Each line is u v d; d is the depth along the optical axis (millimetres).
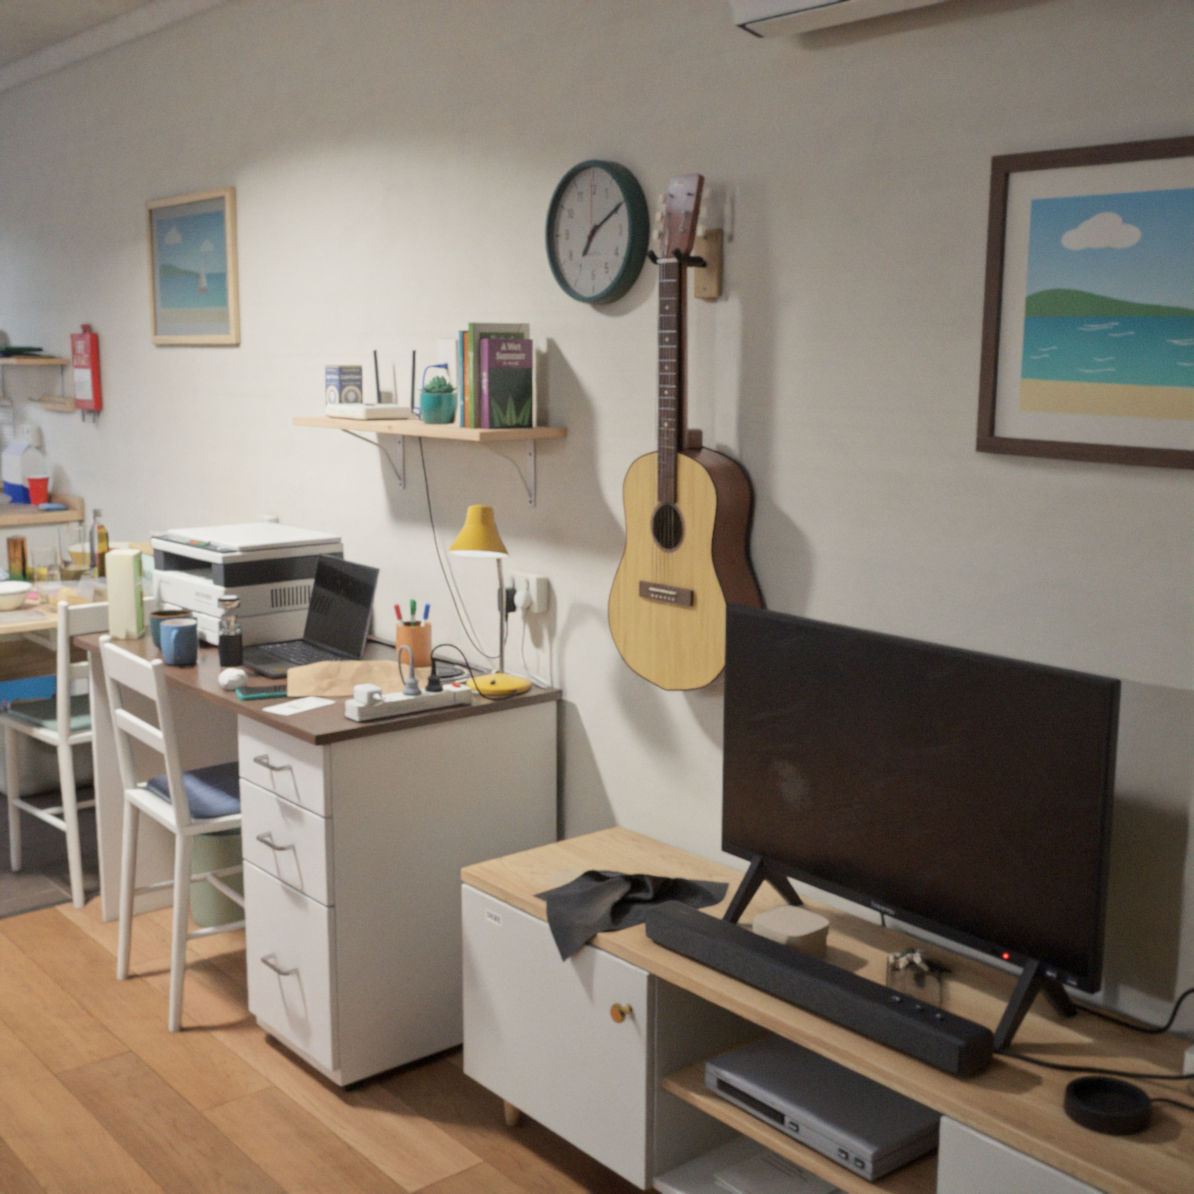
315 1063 2903
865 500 2401
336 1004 2800
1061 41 2044
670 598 2633
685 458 2576
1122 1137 1769
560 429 2964
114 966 3446
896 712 2170
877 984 2064
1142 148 1944
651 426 2782
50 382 5181
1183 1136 1771
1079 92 2031
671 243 2555
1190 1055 1905
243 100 3878
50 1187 2536
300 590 3519
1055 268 2075
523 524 3125
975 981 2207
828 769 2291
